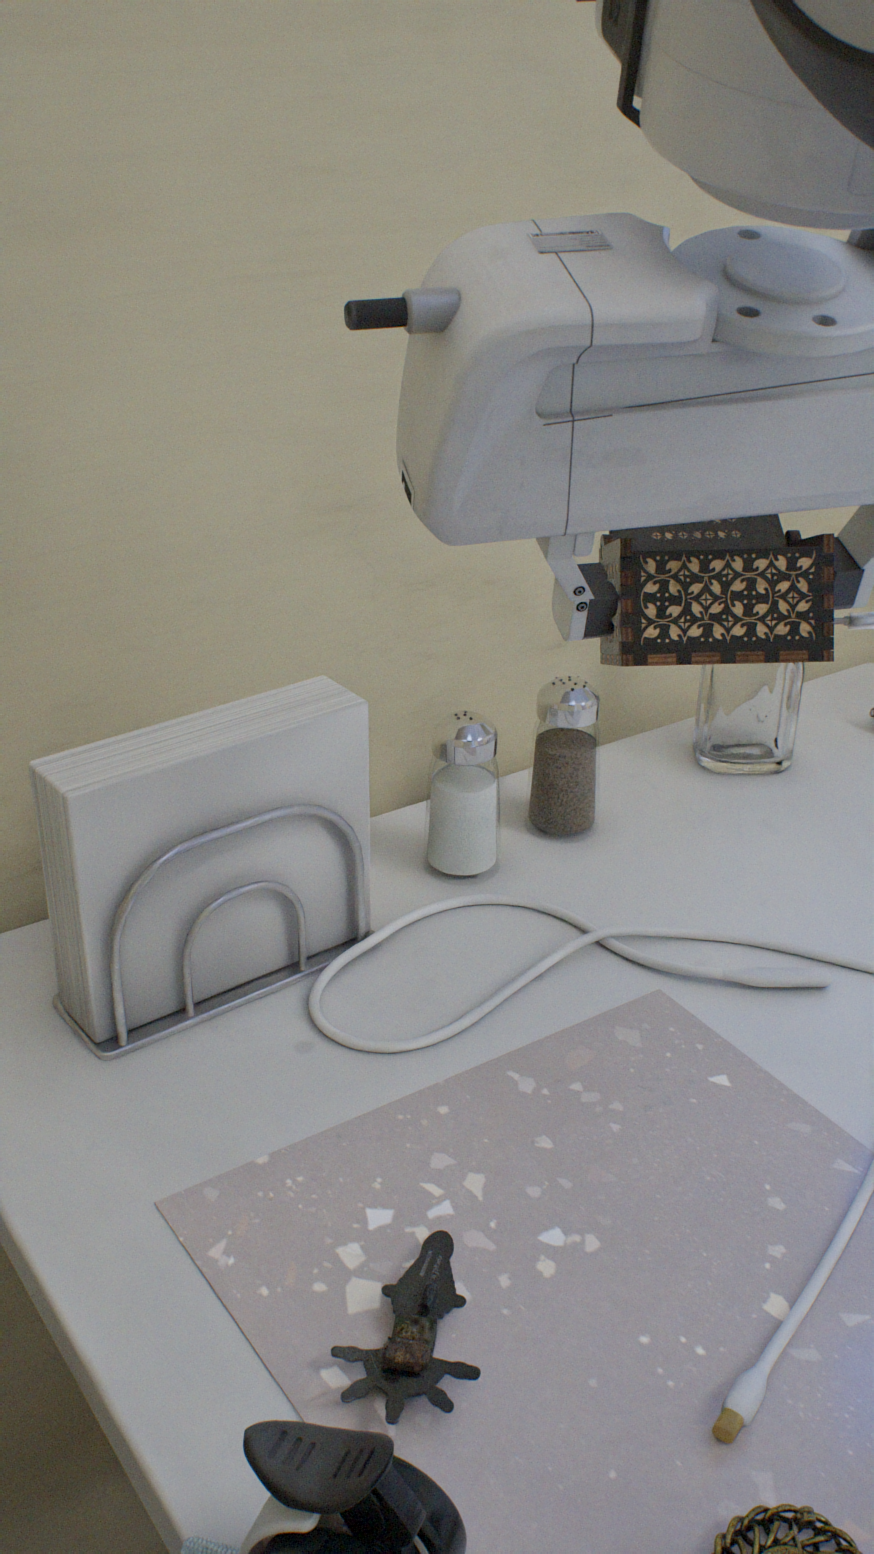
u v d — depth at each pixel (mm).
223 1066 652
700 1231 569
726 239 415
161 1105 630
